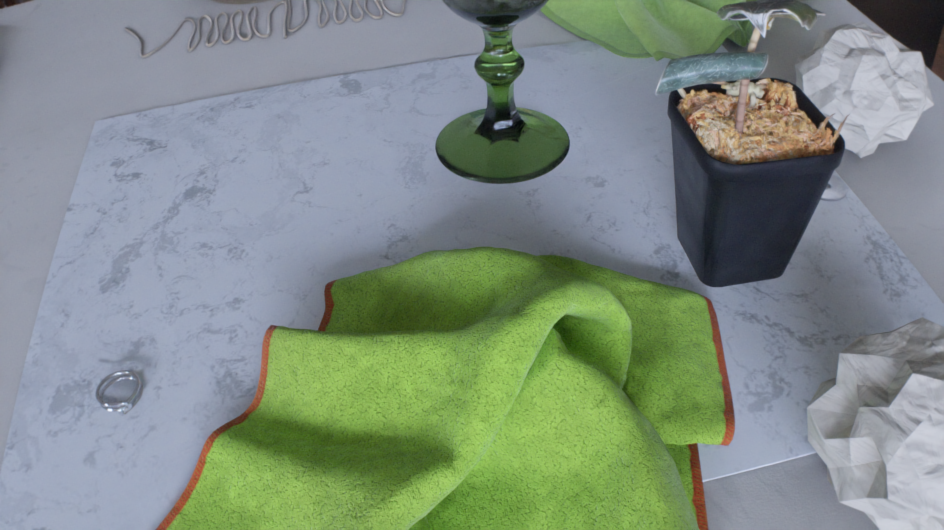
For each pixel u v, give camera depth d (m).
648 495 0.247
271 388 0.321
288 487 0.281
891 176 0.423
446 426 0.282
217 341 0.358
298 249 0.401
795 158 0.308
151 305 0.377
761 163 0.307
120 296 0.383
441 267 0.347
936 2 1.589
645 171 0.433
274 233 0.411
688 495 0.286
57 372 0.348
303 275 0.387
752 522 0.279
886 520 0.255
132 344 0.359
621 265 0.380
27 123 0.523
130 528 0.288
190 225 0.421
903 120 0.399
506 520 0.278
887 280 0.362
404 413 0.296
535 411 0.283
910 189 0.414
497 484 0.290
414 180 0.437
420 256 0.363
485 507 0.285
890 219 0.396
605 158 0.443
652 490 0.247
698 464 0.295
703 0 0.546
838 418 0.262
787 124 0.330
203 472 0.298
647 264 0.379
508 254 0.331
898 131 0.403
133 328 0.367
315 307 0.370
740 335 0.343
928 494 0.223
